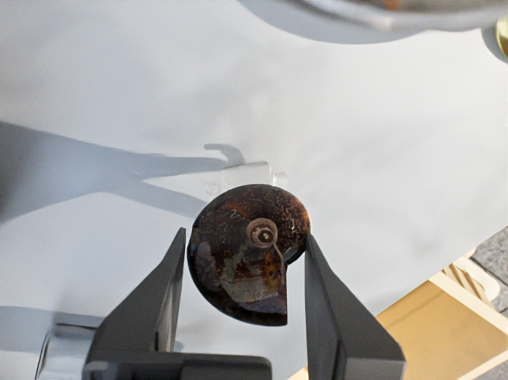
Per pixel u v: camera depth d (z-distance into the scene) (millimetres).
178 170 304
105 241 329
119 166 300
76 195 309
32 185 304
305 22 261
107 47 263
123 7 253
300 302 366
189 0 253
